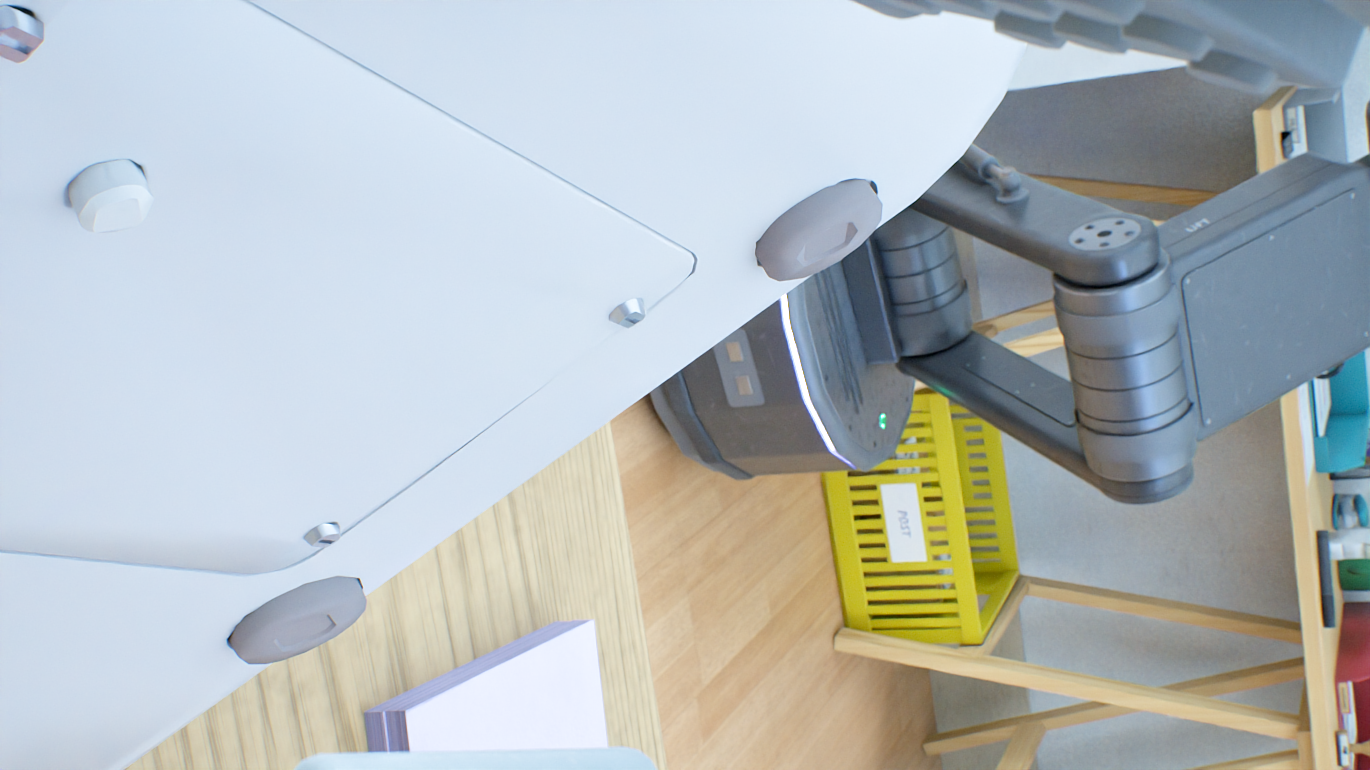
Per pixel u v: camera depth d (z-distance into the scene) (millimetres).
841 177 169
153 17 104
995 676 2655
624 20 128
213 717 257
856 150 166
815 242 174
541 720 330
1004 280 3023
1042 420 1972
